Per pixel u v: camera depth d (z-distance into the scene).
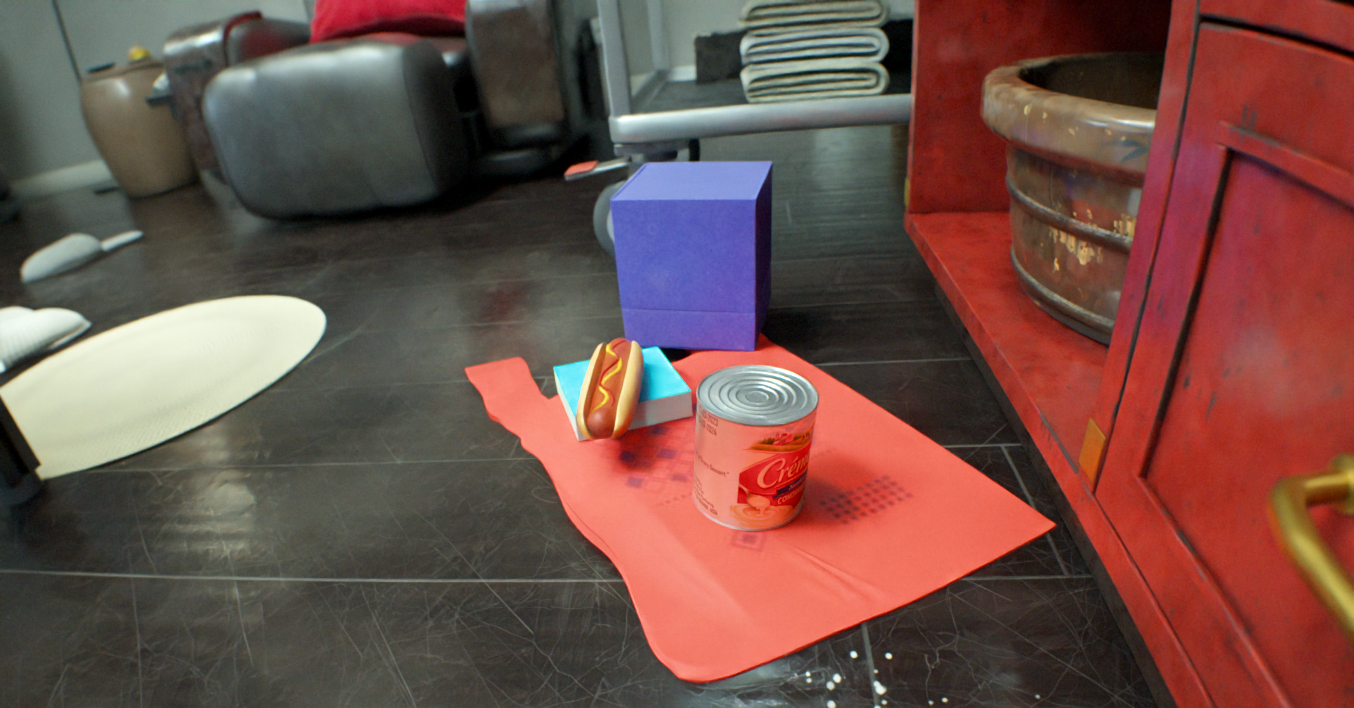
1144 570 0.315
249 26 1.474
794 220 1.123
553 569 0.508
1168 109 0.273
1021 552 0.471
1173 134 0.271
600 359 0.626
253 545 0.569
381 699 0.427
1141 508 0.317
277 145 1.302
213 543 0.577
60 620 0.513
